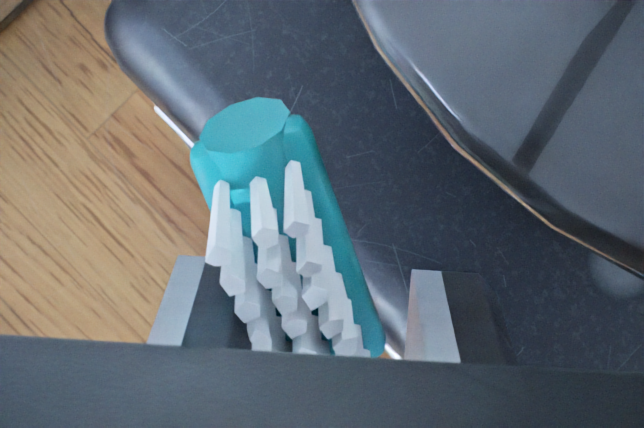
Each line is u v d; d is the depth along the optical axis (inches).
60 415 4.25
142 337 17.87
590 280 10.59
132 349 4.63
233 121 6.45
